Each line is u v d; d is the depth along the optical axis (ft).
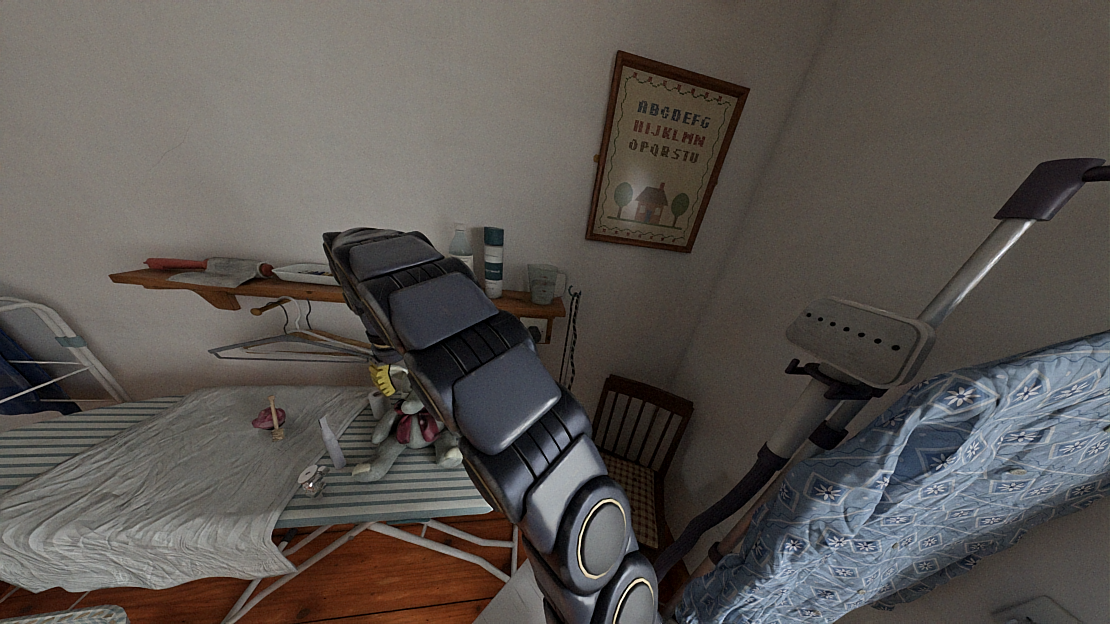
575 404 0.459
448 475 1.866
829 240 2.021
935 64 1.541
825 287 2.027
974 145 1.386
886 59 1.760
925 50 1.585
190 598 2.875
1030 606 1.145
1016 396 0.553
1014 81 1.283
